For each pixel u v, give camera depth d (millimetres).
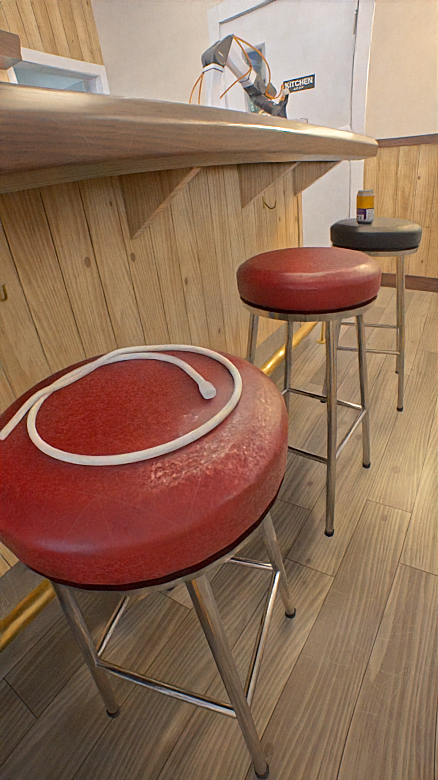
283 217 1857
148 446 333
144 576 290
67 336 951
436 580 899
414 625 813
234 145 678
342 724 670
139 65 3046
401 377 1478
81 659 836
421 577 915
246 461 316
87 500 284
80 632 534
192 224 1270
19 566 948
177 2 2630
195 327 1425
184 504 283
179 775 633
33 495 294
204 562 320
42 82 3600
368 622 840
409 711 672
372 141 1562
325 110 2515
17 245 773
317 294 755
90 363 480
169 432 347
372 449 1373
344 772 612
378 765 614
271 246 1810
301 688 736
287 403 1352
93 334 1023
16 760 676
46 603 773
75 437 357
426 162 2354
